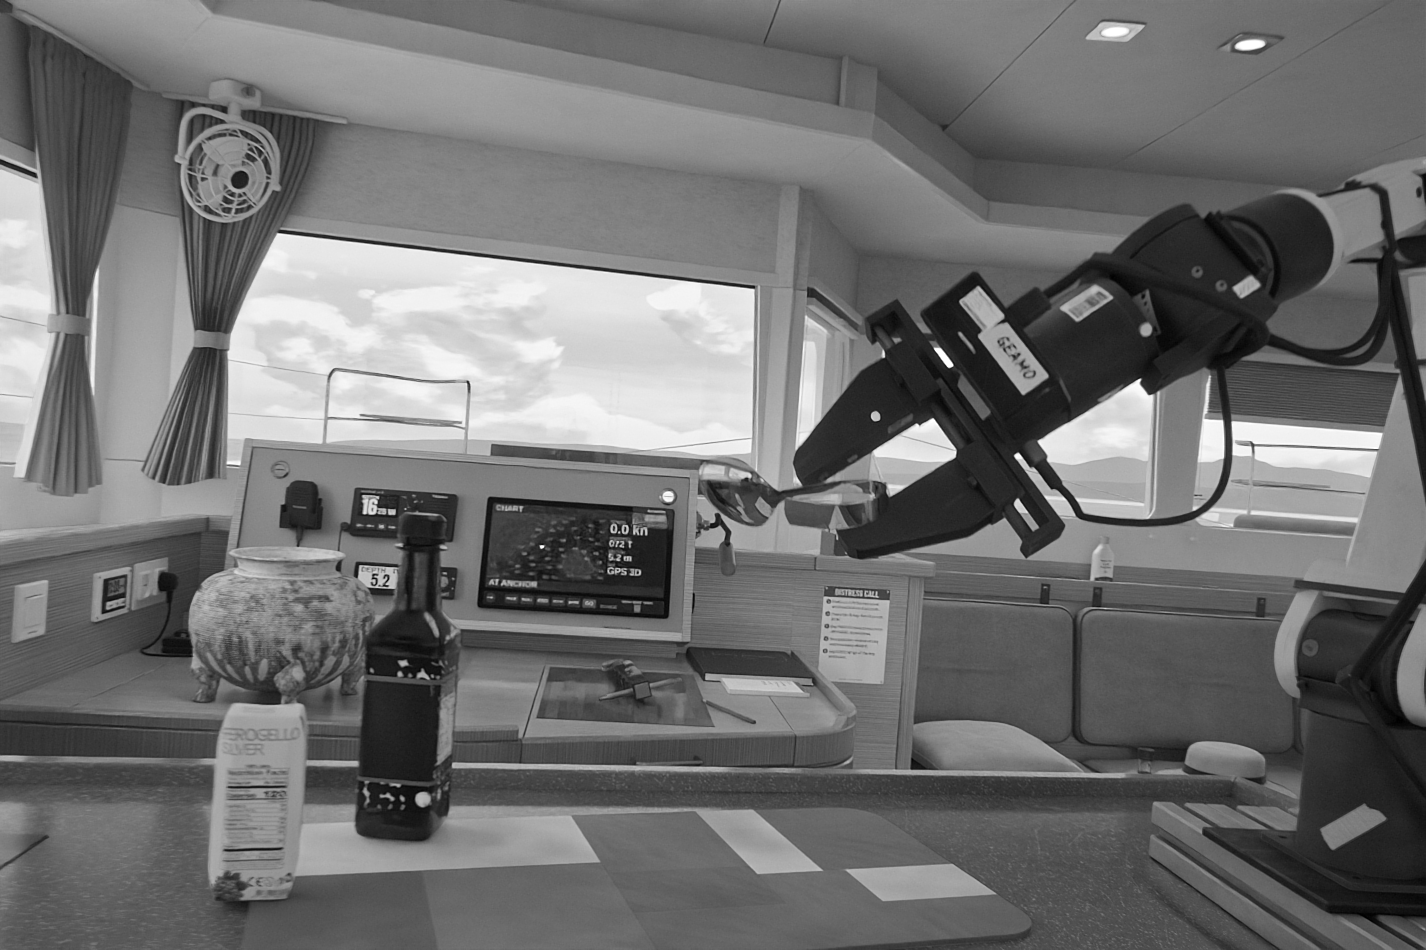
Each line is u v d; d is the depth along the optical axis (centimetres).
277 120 232.0
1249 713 326.1
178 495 233.2
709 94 212.1
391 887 64.8
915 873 73.5
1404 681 63.3
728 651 239.0
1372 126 248.1
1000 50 217.6
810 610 246.3
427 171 244.2
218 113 216.4
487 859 70.4
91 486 212.6
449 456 231.2
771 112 216.6
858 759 247.9
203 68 210.6
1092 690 322.6
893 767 248.7
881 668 247.8
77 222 204.4
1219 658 327.5
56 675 175.0
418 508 226.3
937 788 94.2
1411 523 67.3
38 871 64.2
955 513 55.7
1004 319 49.9
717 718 180.8
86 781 80.6
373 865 68.0
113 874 64.6
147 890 62.7
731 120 219.0
